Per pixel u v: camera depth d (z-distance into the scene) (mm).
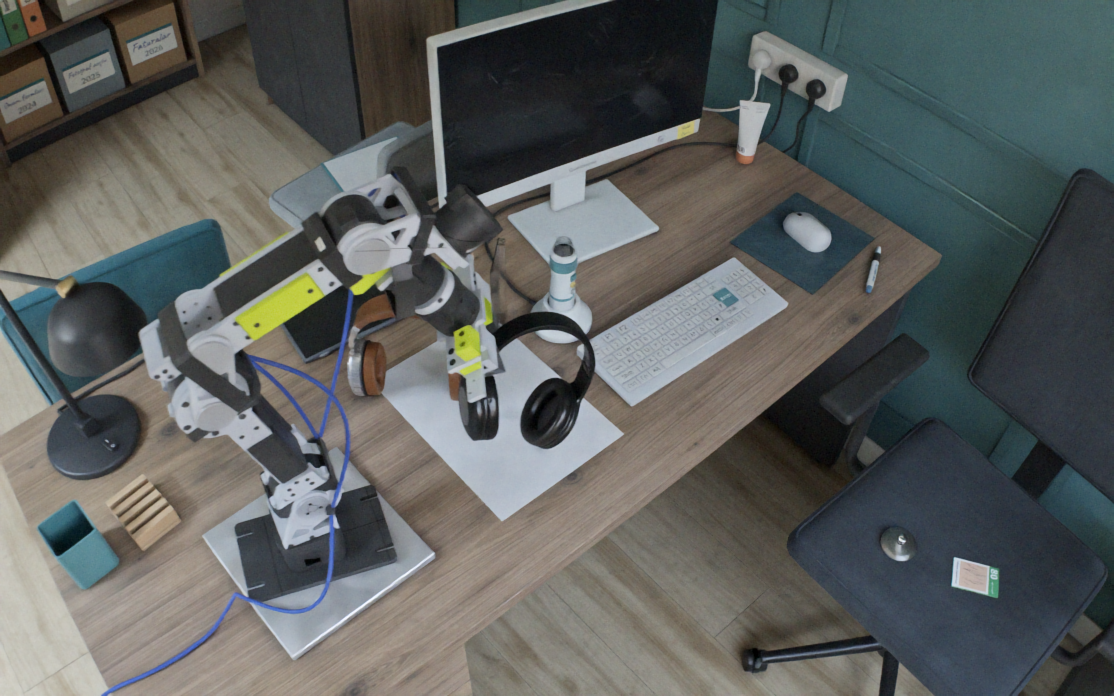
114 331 942
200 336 812
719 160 1825
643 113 1570
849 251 1643
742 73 1896
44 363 1196
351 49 2463
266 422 958
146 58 3212
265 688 1066
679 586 1994
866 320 1532
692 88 1594
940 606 1398
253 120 3201
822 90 1695
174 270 1535
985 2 1367
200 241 1534
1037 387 1481
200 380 833
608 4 1356
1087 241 1311
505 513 1255
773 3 1726
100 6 2945
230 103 3283
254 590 1133
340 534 1141
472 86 1325
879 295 1570
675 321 1488
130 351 965
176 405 863
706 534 2086
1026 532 1494
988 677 1309
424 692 1196
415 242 856
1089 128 1329
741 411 1386
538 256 1612
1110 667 1466
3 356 2397
